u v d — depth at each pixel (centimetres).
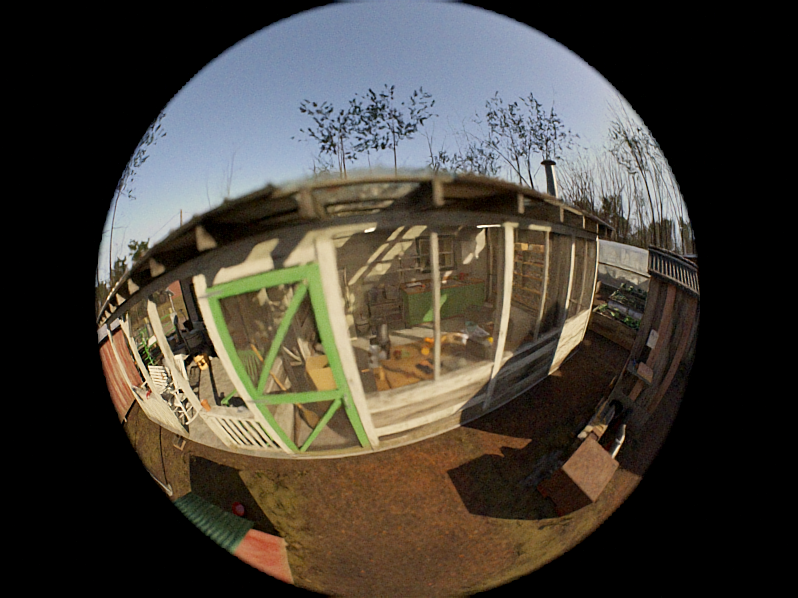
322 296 109.1
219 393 222.8
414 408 160.2
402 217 110.3
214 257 82.7
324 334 116.1
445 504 97.8
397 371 183.4
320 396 129.2
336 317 115.2
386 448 171.1
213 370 285.7
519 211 94.1
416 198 100.7
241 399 224.0
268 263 96.5
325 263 104.3
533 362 199.7
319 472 134.9
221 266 86.2
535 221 138.3
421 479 129.7
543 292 167.4
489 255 514.5
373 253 440.4
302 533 54.7
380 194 586.7
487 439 162.1
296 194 74.6
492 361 171.4
